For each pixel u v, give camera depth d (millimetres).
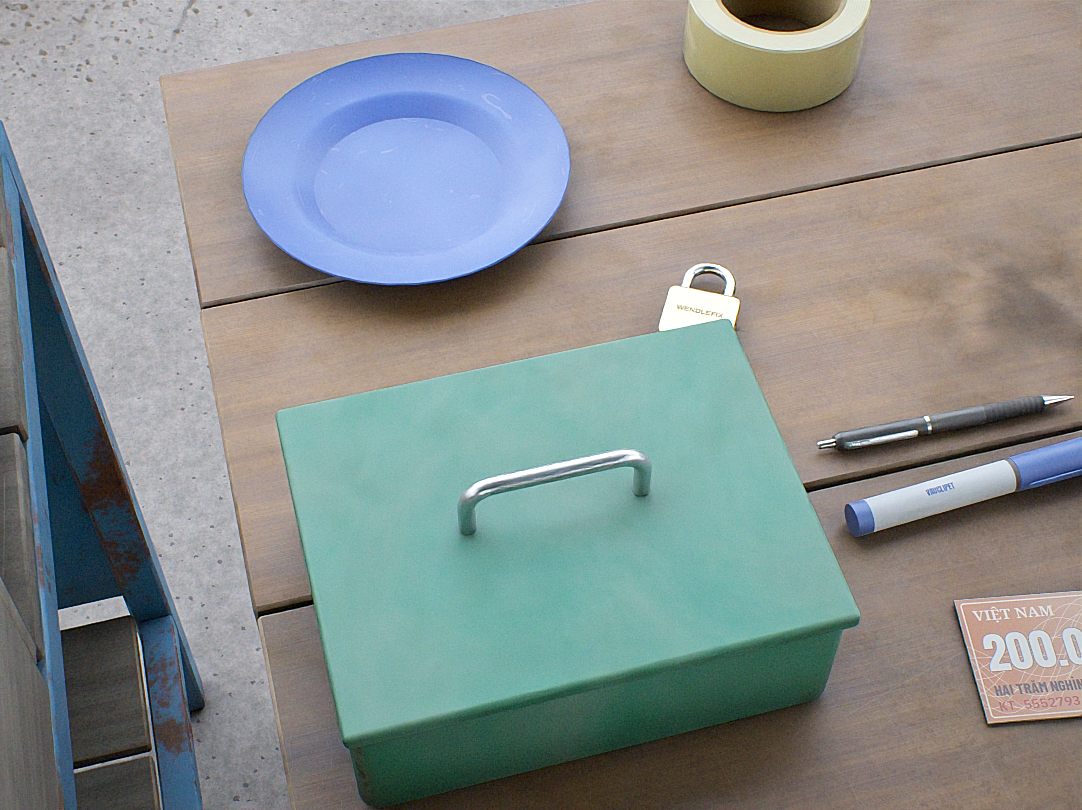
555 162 929
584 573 690
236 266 906
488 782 718
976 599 774
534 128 948
